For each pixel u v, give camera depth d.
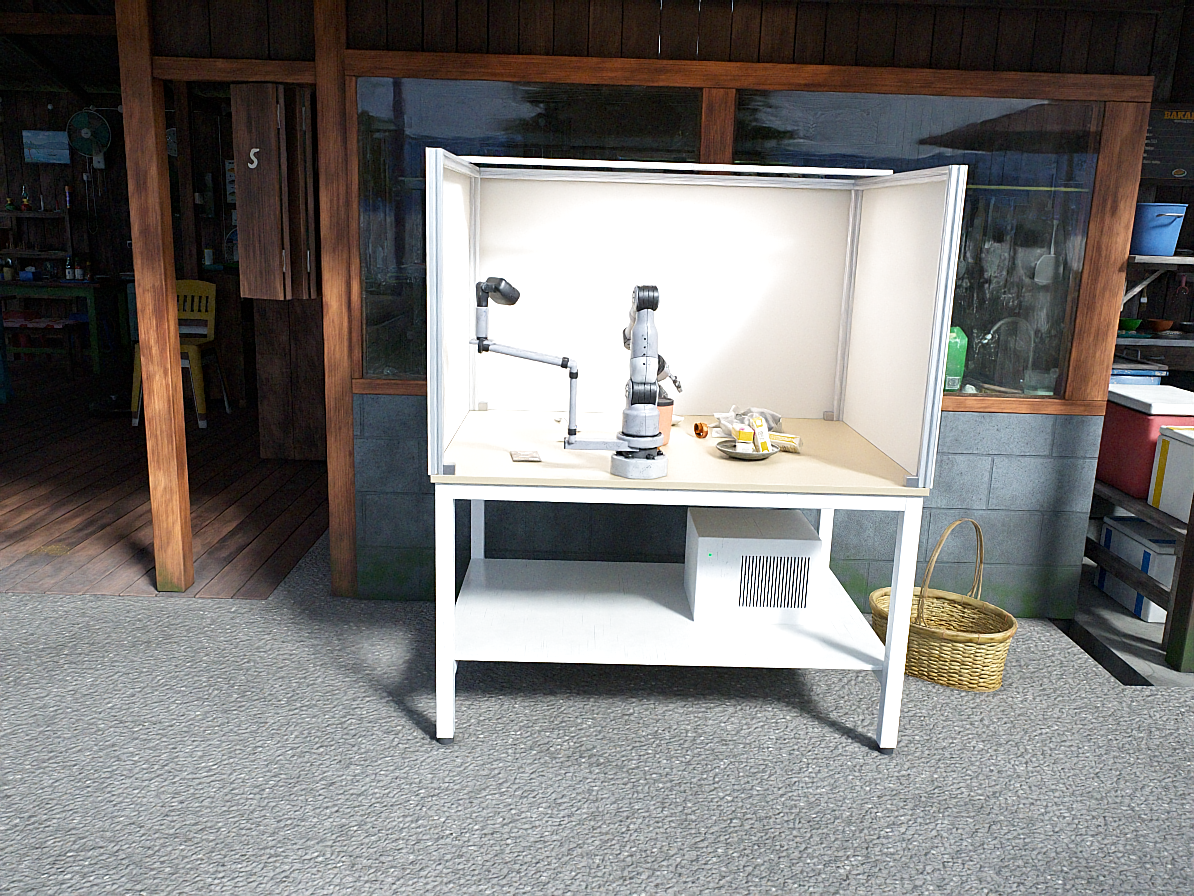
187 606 3.515
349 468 3.537
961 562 3.604
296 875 2.110
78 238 9.935
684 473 2.567
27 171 9.788
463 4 3.217
